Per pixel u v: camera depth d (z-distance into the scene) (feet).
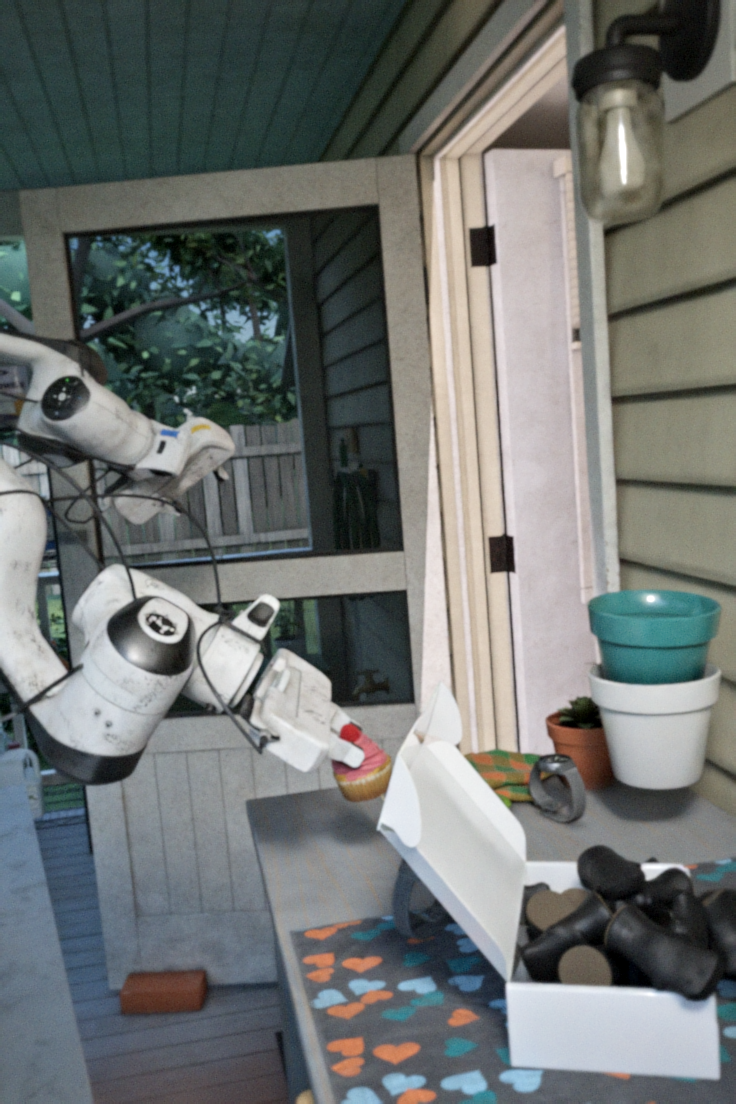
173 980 8.278
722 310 3.838
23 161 10.818
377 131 8.846
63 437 4.559
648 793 4.237
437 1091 2.443
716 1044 2.388
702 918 2.576
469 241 7.793
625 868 2.752
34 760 11.562
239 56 8.332
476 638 8.134
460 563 8.012
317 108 9.820
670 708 3.499
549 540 8.029
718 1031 2.591
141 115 9.620
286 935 3.271
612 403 4.861
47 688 3.170
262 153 11.224
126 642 3.017
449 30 6.644
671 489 4.376
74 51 7.960
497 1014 2.740
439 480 8.018
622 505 4.835
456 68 6.292
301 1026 2.766
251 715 3.231
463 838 2.904
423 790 2.913
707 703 3.544
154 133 10.204
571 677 8.200
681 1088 2.385
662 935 2.437
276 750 3.207
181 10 7.361
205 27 7.696
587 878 2.881
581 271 4.792
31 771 11.699
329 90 9.330
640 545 4.645
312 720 3.335
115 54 8.085
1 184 11.658
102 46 7.904
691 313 4.062
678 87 3.905
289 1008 4.476
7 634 3.320
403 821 2.469
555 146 9.230
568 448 8.008
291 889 3.600
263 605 3.523
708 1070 2.403
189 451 4.923
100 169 11.357
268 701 3.271
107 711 3.052
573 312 7.804
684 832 3.822
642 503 4.635
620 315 4.693
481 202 7.785
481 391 7.935
